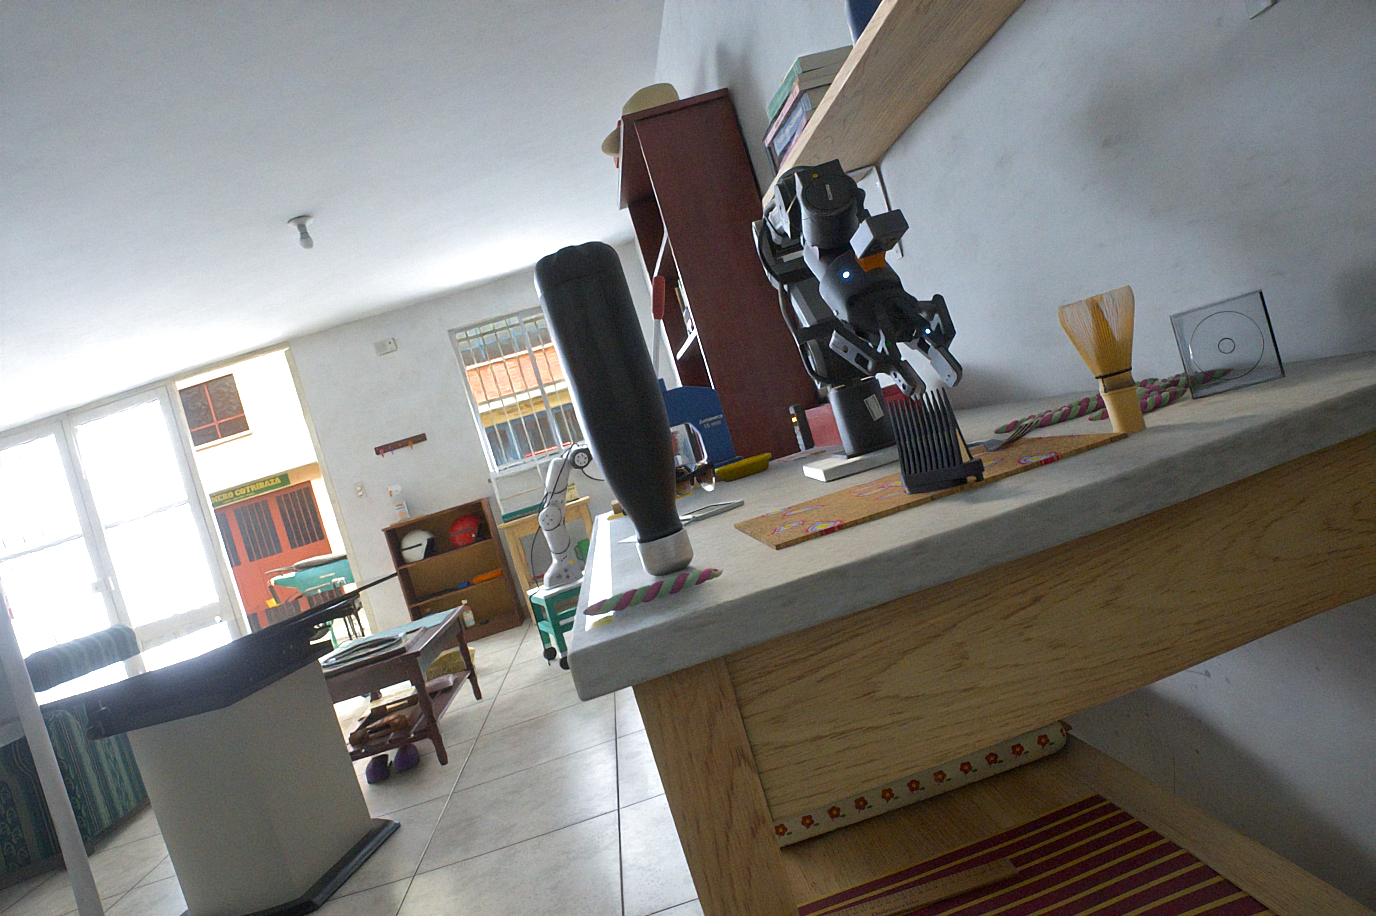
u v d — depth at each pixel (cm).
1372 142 63.5
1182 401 73.6
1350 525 56.7
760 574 54.3
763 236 121.4
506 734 325.6
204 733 214.4
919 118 135.5
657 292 160.6
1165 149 84.6
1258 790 98.6
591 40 296.5
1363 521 56.8
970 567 50.4
